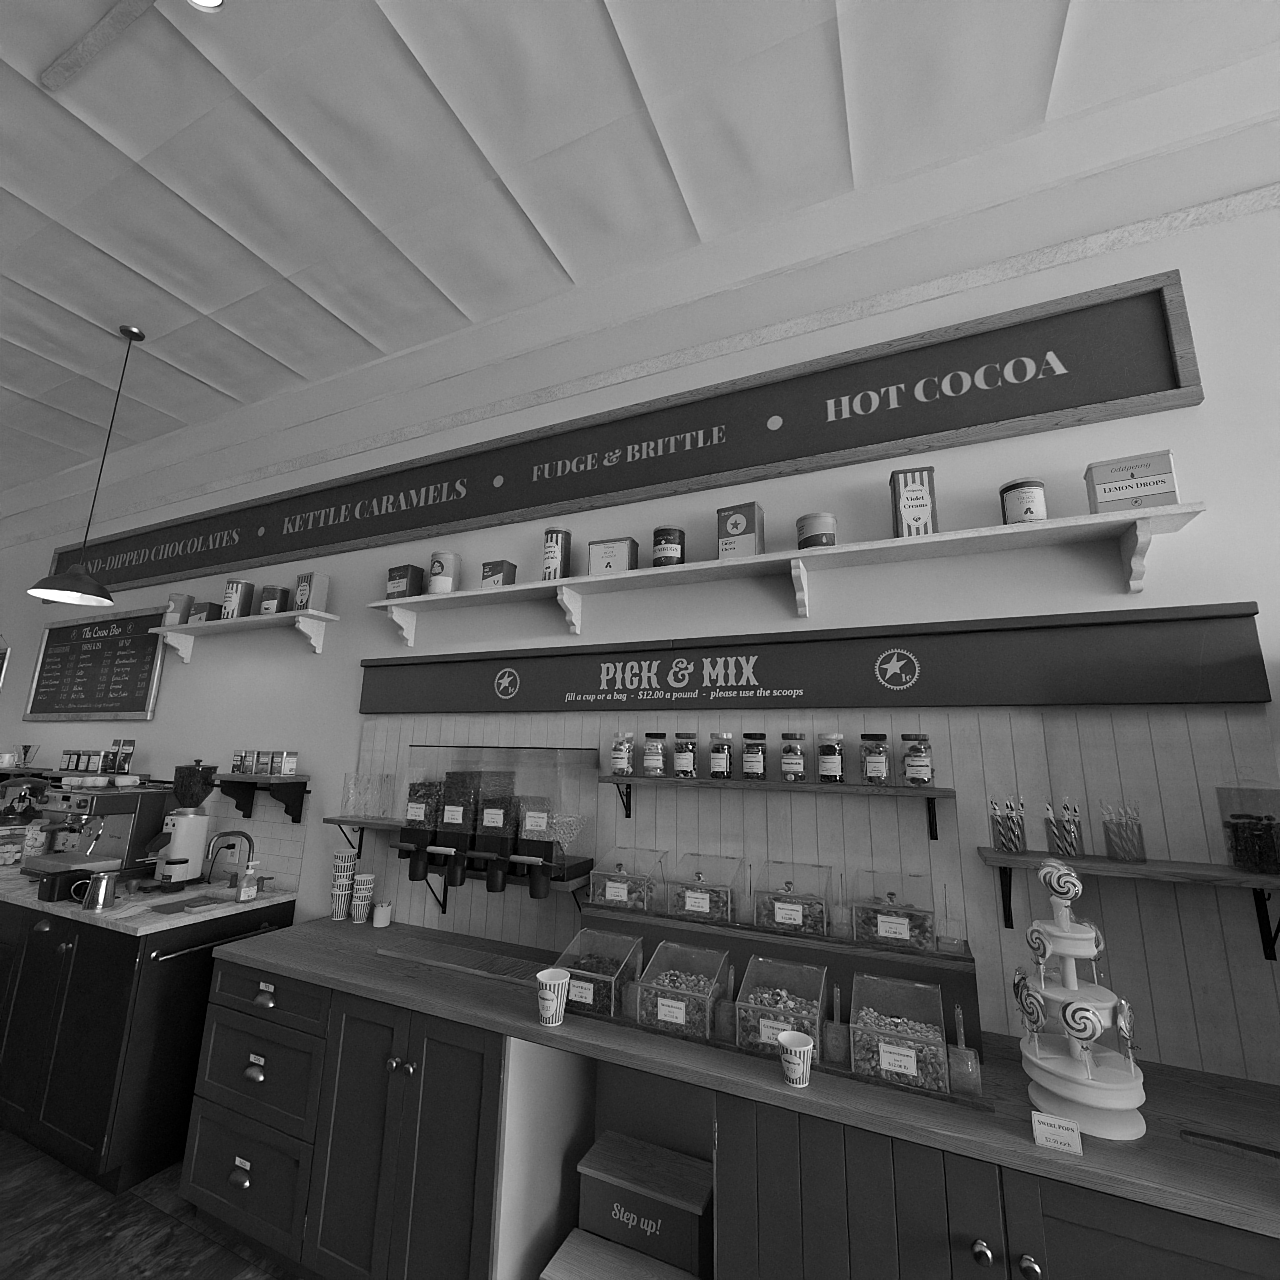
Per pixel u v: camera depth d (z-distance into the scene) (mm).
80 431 3892
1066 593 1716
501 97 1848
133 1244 1885
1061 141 1900
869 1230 1171
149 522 4001
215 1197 1887
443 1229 1553
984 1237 1098
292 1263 1799
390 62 1758
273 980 1966
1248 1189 1008
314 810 2815
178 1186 2135
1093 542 1713
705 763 2034
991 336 1927
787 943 1625
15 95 1867
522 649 2379
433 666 2592
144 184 2162
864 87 1803
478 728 2468
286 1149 1807
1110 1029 1470
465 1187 1550
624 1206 1593
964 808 1691
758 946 1655
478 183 2125
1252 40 1663
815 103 1846
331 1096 1776
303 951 2079
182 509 3856
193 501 3818
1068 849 1481
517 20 1651
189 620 3321
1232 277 1698
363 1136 1711
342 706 2875
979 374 1919
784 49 1707
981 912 1627
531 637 2483
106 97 1875
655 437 2398
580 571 2445
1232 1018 1386
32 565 4628
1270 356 1625
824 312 2178
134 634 3767
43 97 1873
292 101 1868
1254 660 1466
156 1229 1945
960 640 1748
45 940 2467
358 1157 1704
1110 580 1678
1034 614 1739
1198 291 1726
